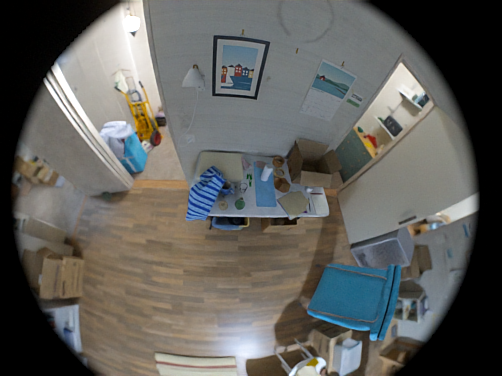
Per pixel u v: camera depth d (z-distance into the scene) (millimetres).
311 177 1092
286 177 1260
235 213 1041
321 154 1308
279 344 1097
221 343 1052
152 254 1415
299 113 902
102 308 905
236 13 315
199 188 1073
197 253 1526
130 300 1083
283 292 1434
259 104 853
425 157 675
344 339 855
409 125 804
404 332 889
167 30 341
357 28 271
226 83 689
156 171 1933
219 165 1172
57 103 360
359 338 1080
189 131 1041
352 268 1117
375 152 1716
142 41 1008
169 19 289
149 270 1319
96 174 1209
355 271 1061
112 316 903
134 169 1797
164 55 468
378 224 1317
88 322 722
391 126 1286
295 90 733
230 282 1429
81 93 1109
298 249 1708
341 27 300
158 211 1670
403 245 984
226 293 1362
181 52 477
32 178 980
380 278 777
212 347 1010
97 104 1453
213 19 335
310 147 1146
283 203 1129
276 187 1192
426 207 694
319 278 1547
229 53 512
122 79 1198
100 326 768
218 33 409
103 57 813
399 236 1032
